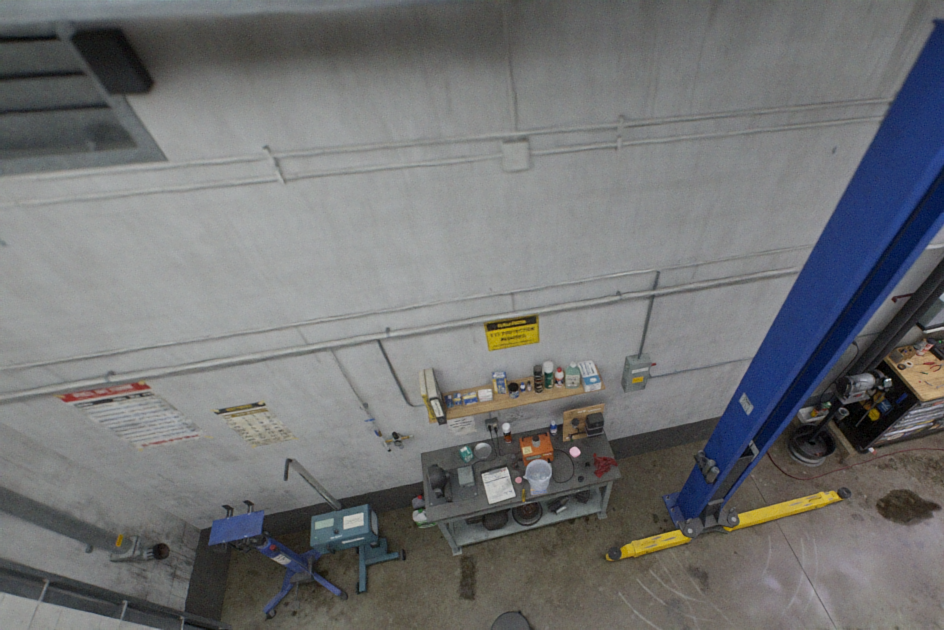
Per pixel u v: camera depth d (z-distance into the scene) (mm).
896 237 1945
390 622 3720
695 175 2253
